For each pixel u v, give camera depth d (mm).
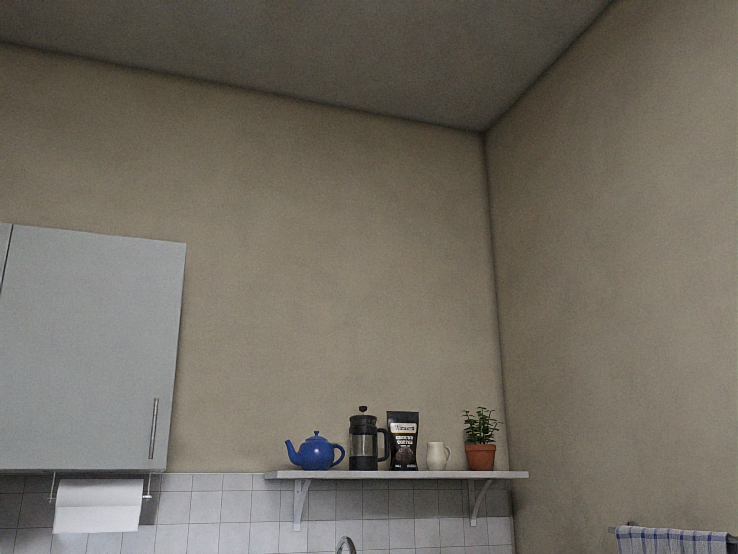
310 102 2773
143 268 1991
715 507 1632
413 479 2390
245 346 2346
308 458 2122
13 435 1736
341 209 2659
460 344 2646
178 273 2023
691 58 1861
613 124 2156
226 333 2338
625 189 2067
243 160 2580
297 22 2311
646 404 1888
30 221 2234
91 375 1847
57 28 2335
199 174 2498
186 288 2341
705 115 1790
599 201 2184
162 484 2103
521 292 2588
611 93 2183
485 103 2802
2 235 1886
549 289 2407
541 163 2546
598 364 2104
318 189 2652
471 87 2690
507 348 2645
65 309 1879
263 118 2671
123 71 2527
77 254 1939
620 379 2001
